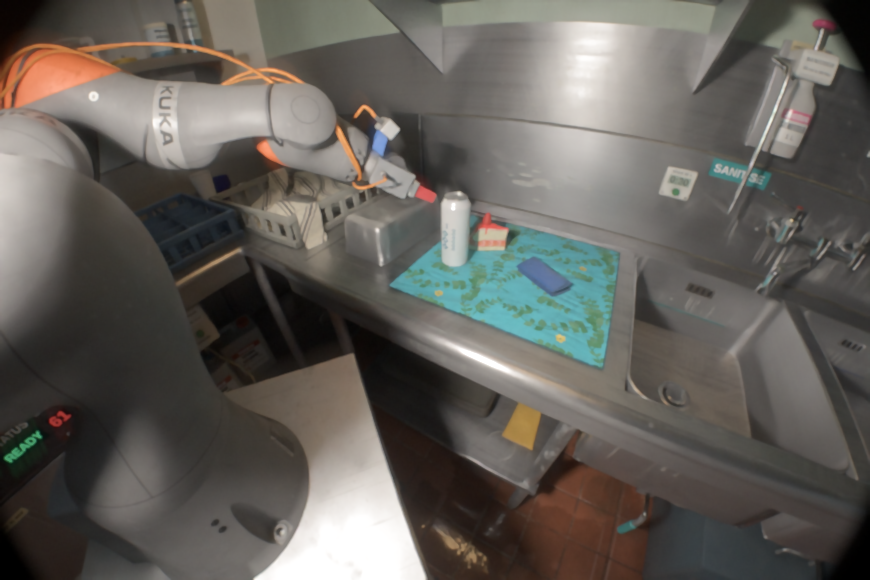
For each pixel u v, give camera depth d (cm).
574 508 98.8
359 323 65.1
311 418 44.1
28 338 10.1
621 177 76.1
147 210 94.8
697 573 57.0
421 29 72.6
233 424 27.9
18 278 9.5
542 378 45.1
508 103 84.0
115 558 26.1
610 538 89.3
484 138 91.3
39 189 10.6
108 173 85.5
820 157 47.5
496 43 75.5
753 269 67.2
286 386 48.7
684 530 69.0
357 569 28.9
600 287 64.8
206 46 98.8
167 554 21.4
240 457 27.1
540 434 92.6
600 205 83.6
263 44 117.6
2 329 9.0
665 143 66.4
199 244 78.2
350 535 31.7
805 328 50.9
